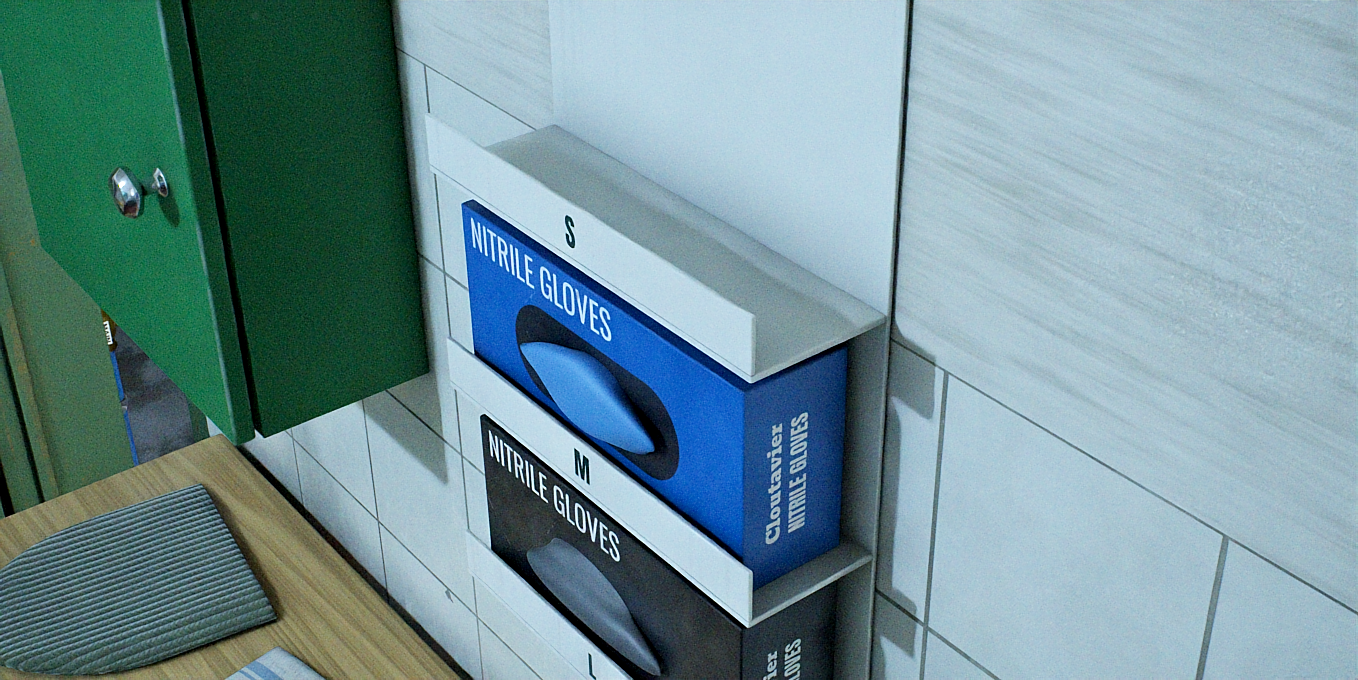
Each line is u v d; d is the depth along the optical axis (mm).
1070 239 690
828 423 823
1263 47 588
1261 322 627
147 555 1477
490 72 1023
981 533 797
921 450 813
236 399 1144
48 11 1172
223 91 1046
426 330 1221
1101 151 662
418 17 1073
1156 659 731
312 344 1164
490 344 965
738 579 816
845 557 863
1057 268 701
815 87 780
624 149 926
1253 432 648
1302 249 602
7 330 2573
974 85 704
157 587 1441
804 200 814
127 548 1486
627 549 915
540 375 900
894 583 866
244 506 1549
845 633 910
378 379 1212
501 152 944
